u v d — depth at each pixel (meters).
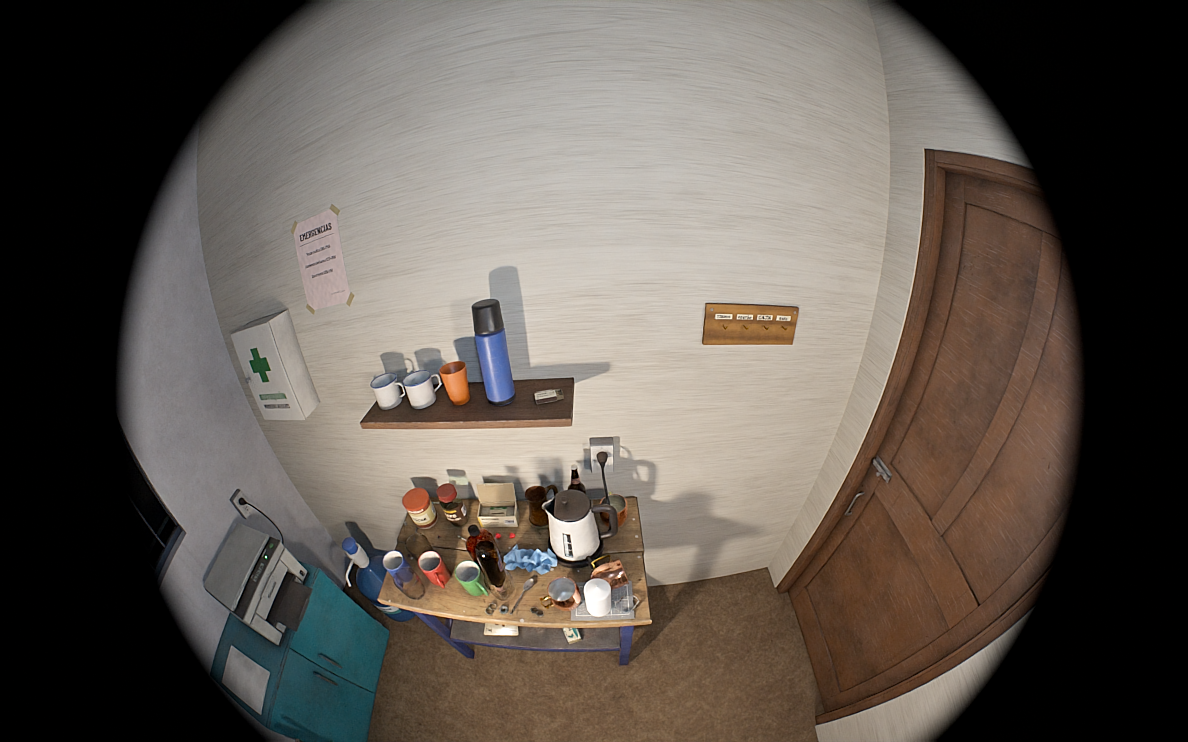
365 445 1.124
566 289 0.872
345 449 1.136
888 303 0.819
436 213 0.742
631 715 1.046
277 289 0.777
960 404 0.584
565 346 0.954
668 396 1.048
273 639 0.555
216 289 0.715
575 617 0.844
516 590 0.920
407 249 0.783
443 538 1.073
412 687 1.062
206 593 0.481
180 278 0.515
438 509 1.187
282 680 0.468
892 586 0.764
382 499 1.287
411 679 1.101
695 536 1.441
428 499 1.091
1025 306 0.312
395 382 0.876
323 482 1.248
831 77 0.517
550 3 0.448
